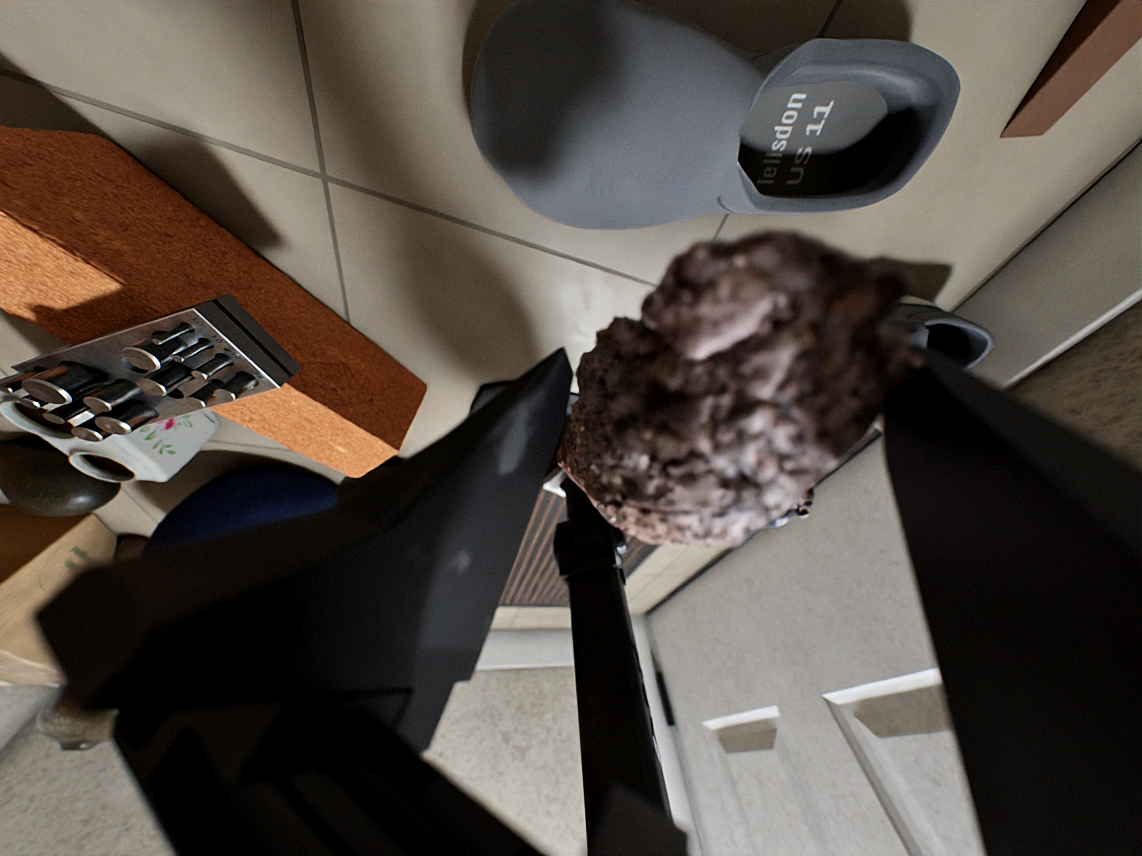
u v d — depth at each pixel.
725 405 0.051
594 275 0.270
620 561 0.310
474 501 0.059
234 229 0.226
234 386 0.164
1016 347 0.282
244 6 0.164
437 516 0.051
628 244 0.256
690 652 0.732
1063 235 0.267
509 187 0.199
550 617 0.868
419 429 0.368
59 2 0.158
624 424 0.071
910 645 0.384
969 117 0.222
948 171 0.242
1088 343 0.253
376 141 0.202
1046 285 0.272
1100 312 0.245
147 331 0.153
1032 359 0.272
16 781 0.531
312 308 0.253
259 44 0.172
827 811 0.435
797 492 0.053
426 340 0.295
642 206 0.189
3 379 0.221
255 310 0.212
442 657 0.060
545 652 0.896
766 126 0.204
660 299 0.055
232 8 0.164
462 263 0.254
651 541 0.076
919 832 0.357
